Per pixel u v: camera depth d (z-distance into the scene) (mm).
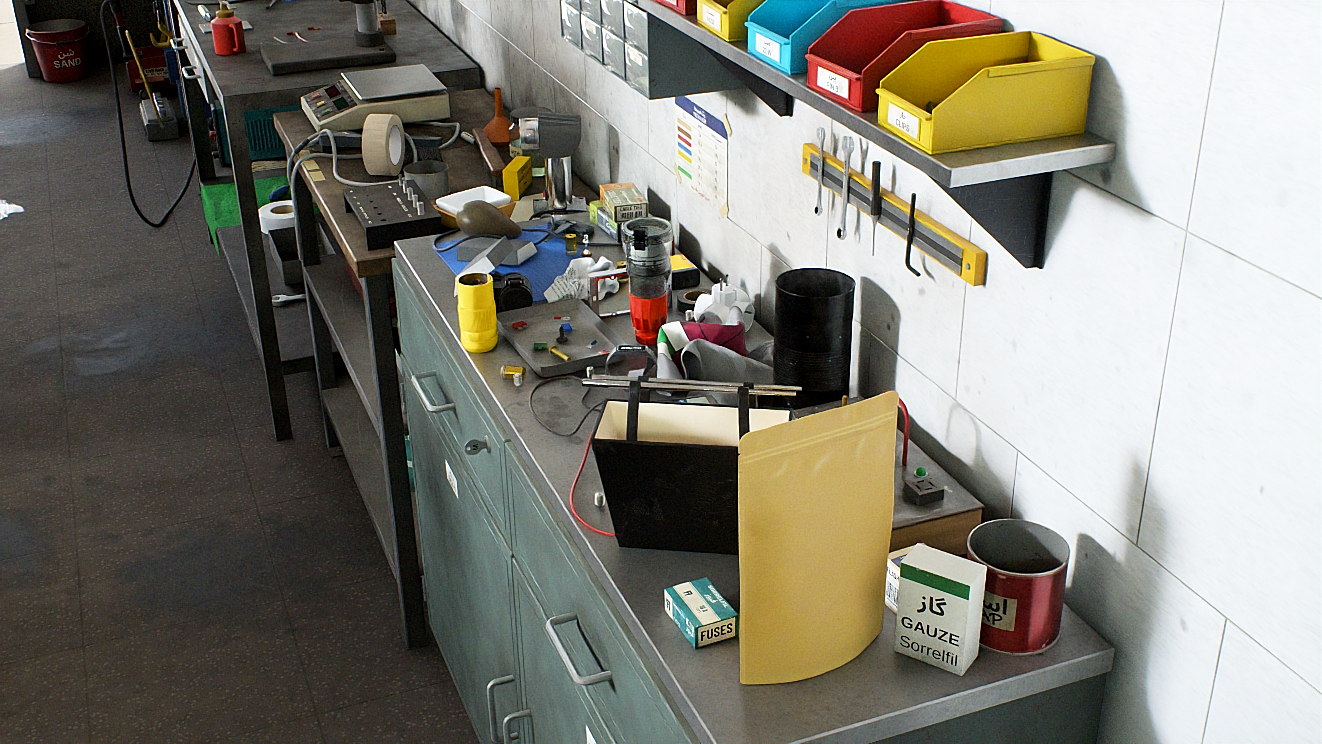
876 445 1396
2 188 5437
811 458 1360
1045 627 1467
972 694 1431
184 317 4392
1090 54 1370
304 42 3615
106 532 3344
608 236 2511
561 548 1744
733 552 1639
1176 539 1382
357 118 3146
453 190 2845
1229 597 1327
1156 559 1416
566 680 1837
